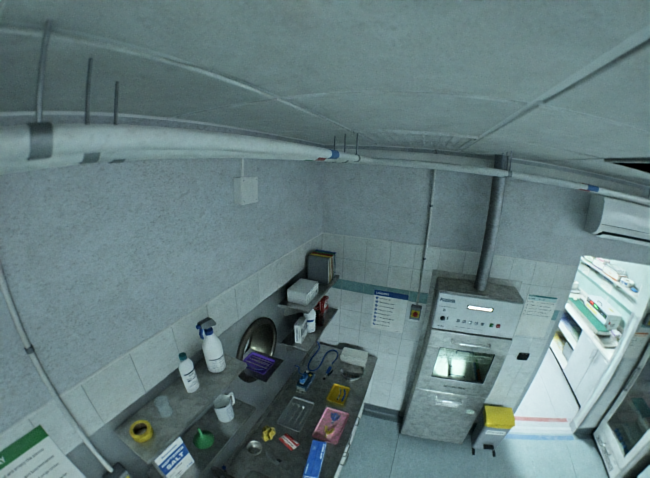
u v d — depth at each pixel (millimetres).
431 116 722
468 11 185
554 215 1582
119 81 342
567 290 1653
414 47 291
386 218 2052
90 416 516
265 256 1470
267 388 1632
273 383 1711
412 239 2022
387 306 2236
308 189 1897
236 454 1267
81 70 252
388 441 2215
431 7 192
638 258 1341
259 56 337
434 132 1039
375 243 2135
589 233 1495
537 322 1798
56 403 412
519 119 564
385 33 261
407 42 279
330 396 1836
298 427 1541
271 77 440
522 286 1791
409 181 1917
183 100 549
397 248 2082
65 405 445
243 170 1167
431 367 1913
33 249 400
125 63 279
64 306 484
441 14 202
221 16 214
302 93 560
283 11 217
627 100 238
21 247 369
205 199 983
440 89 455
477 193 1763
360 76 431
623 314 2257
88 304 556
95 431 520
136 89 405
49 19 116
